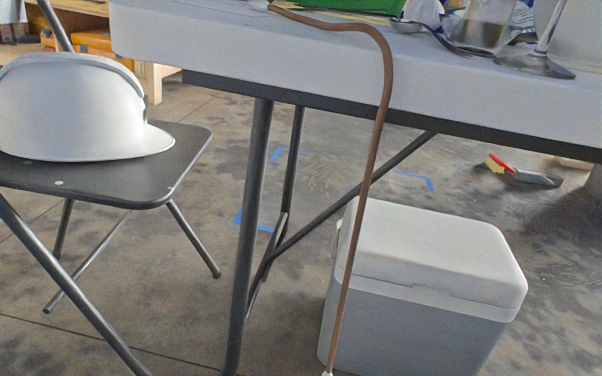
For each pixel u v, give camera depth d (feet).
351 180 6.110
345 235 2.722
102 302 3.317
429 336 2.745
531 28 1.799
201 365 2.933
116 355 2.903
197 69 1.190
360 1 2.160
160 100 7.997
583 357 3.565
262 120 1.589
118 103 2.235
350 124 8.556
